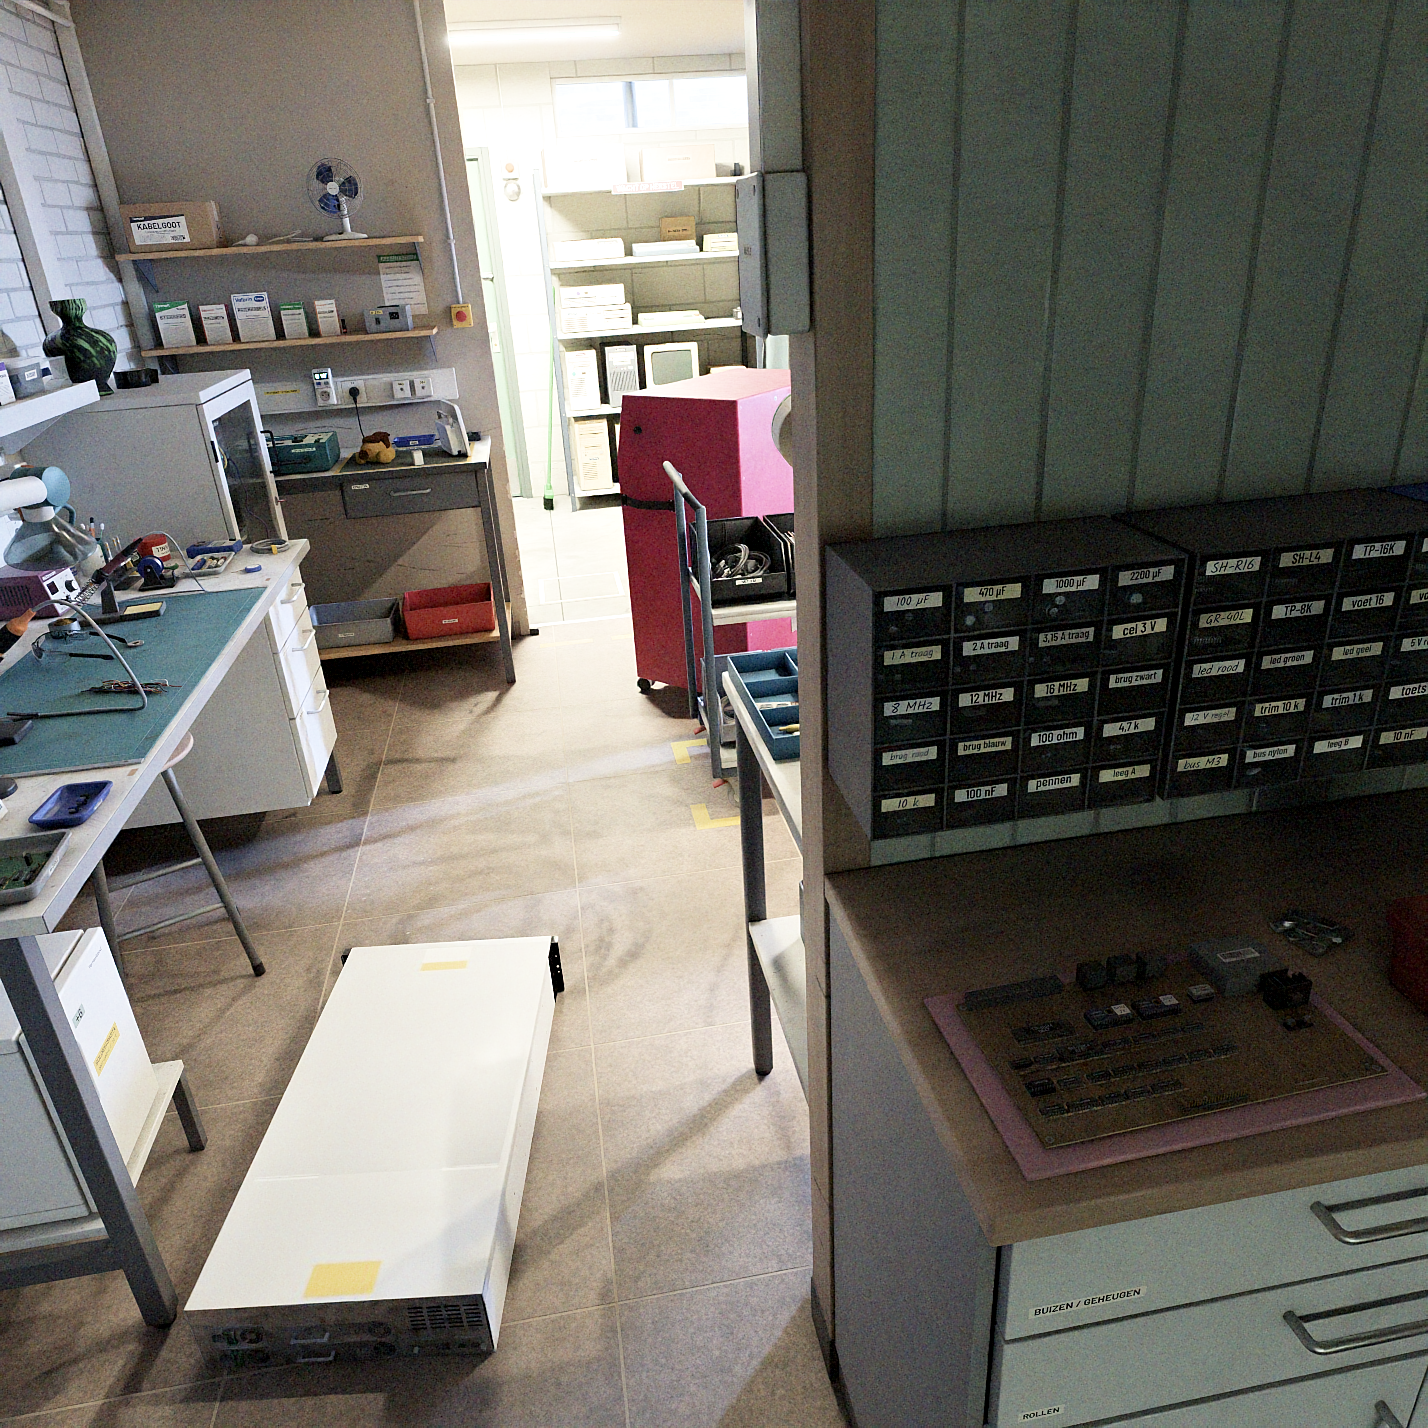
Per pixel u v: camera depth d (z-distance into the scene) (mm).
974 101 895
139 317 3813
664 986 2387
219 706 2736
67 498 1834
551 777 3348
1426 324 1043
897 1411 1169
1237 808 1248
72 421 2863
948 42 873
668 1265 1742
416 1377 1595
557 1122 2038
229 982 2494
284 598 2821
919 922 1092
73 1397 1598
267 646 2693
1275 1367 920
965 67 883
